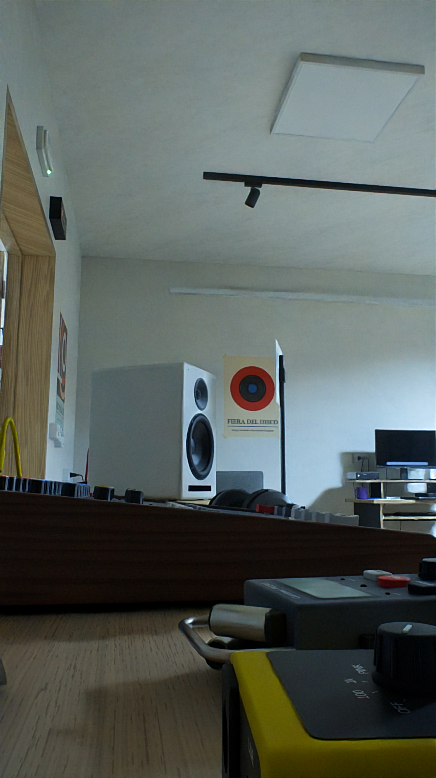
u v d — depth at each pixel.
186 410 1.489
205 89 3.074
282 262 5.426
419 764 0.110
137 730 0.216
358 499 4.879
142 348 5.227
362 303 5.597
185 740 0.208
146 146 3.588
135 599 0.420
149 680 0.272
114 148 3.610
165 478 1.458
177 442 1.460
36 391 3.276
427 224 4.638
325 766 0.109
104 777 0.181
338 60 2.833
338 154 3.669
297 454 5.285
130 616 0.408
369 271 5.645
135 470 1.492
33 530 0.417
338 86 2.983
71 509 0.423
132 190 4.119
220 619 0.261
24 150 2.361
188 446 1.480
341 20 2.619
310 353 5.447
